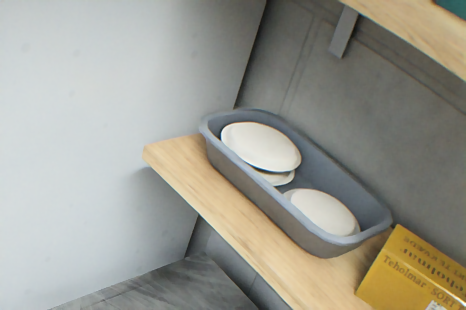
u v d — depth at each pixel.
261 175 0.746
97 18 0.664
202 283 1.007
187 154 0.791
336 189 0.751
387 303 0.633
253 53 0.867
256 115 0.810
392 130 0.713
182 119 0.881
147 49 0.741
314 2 0.737
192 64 0.805
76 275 1.022
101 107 0.775
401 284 0.608
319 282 0.662
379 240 0.737
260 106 0.898
